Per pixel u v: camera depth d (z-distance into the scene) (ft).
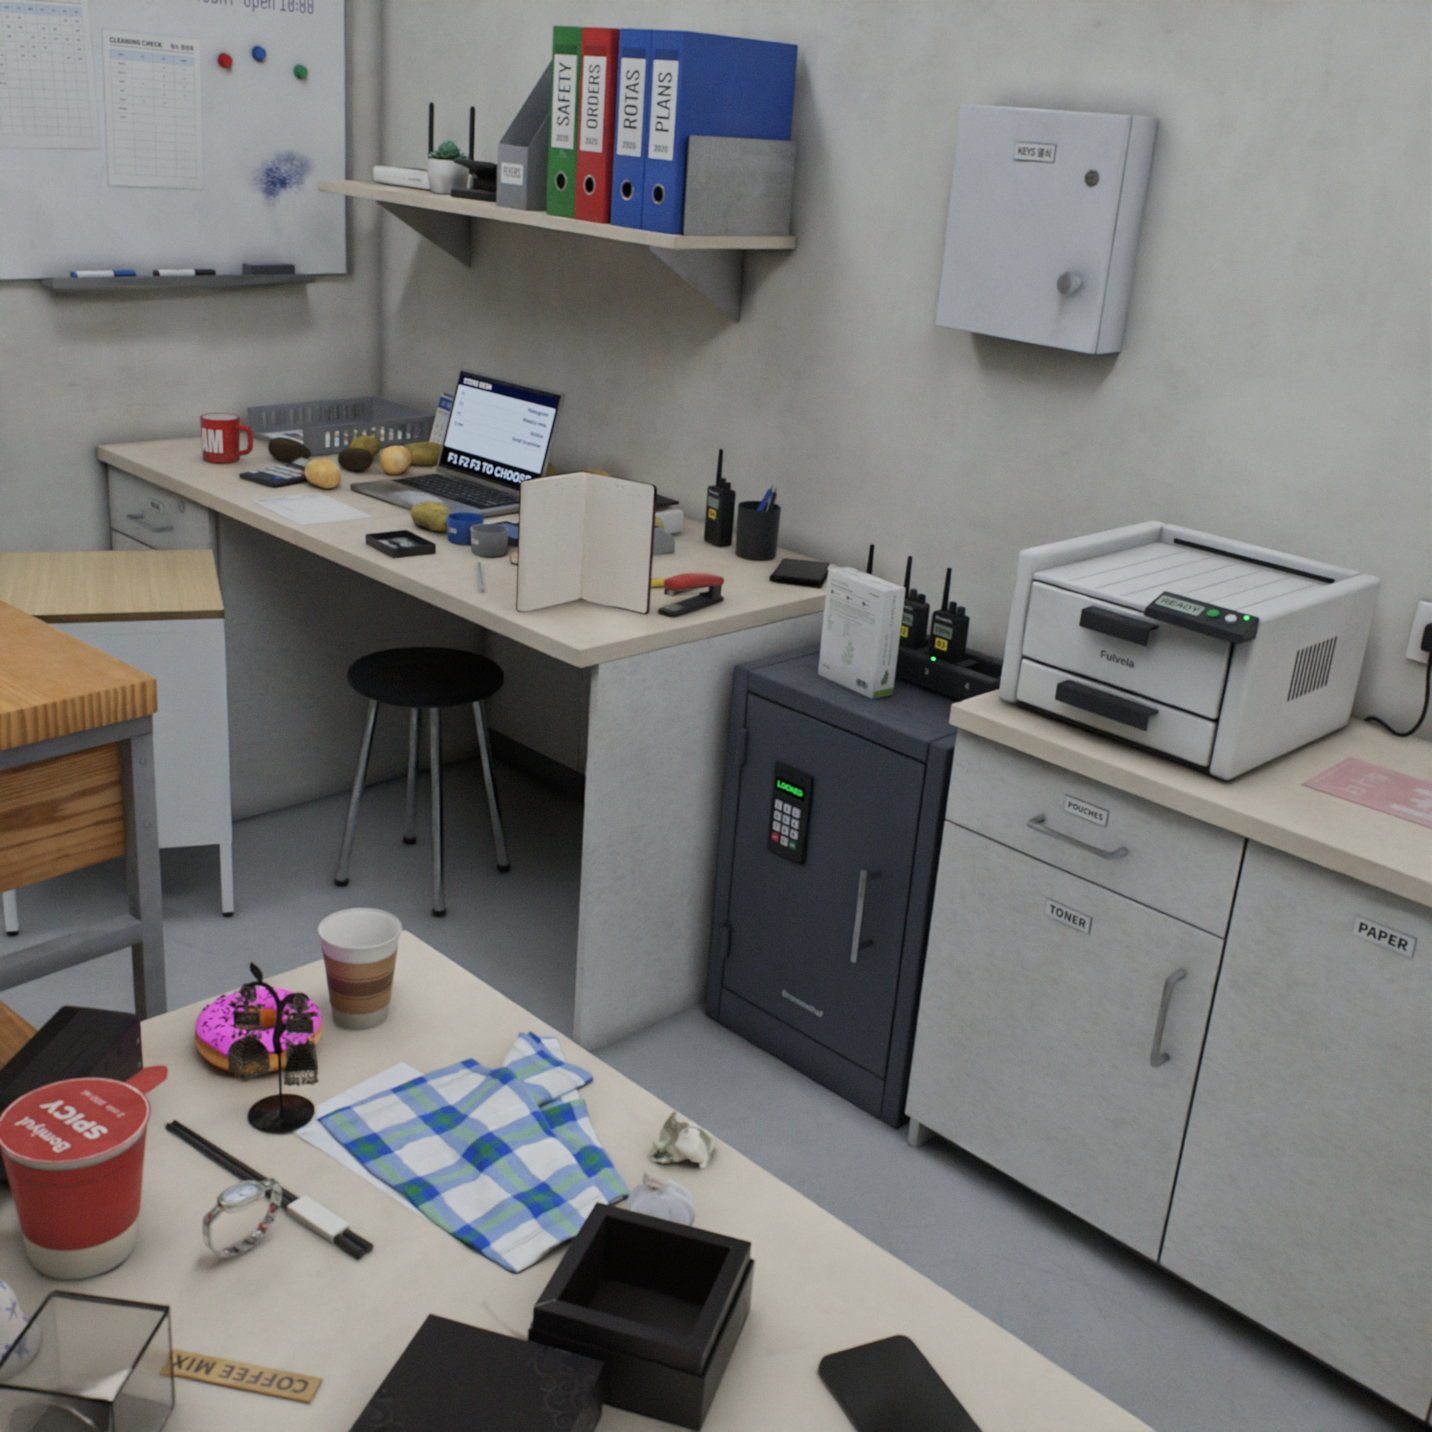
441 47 11.485
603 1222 3.671
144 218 11.064
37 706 4.553
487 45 11.129
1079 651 7.062
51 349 10.926
